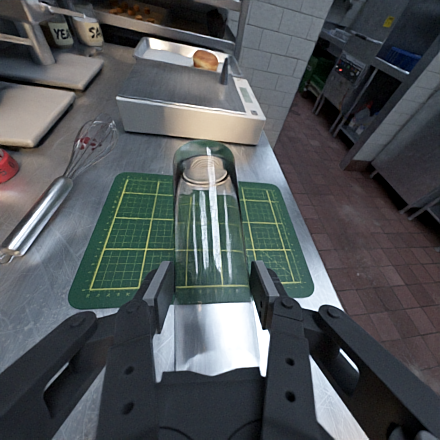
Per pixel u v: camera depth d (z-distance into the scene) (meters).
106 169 0.317
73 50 0.600
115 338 0.065
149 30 0.743
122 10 0.831
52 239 0.231
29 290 0.195
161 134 0.401
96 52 0.626
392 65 1.926
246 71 1.330
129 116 0.364
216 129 0.406
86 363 0.071
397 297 1.325
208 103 0.385
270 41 1.216
